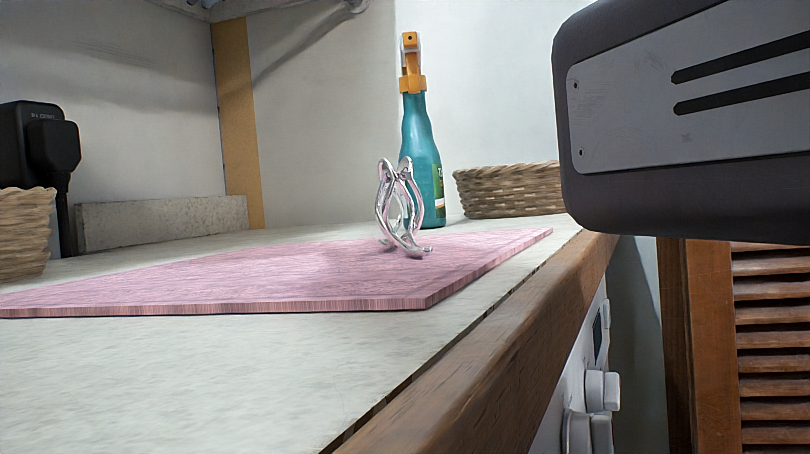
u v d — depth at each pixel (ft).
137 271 1.508
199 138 4.112
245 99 4.229
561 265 1.057
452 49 3.735
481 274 1.018
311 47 4.041
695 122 0.532
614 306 3.523
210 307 0.861
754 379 2.650
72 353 0.683
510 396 0.540
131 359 0.630
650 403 3.492
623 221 0.670
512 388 0.549
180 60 3.986
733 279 2.663
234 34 4.225
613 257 3.508
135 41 3.633
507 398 0.529
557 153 3.573
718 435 2.658
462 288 0.907
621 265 3.497
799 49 0.428
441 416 0.397
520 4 3.585
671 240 3.121
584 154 0.702
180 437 0.397
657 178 0.594
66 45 3.183
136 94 3.616
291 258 1.480
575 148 0.719
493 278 0.980
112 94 3.449
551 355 0.762
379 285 0.897
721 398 2.647
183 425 0.419
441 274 0.958
